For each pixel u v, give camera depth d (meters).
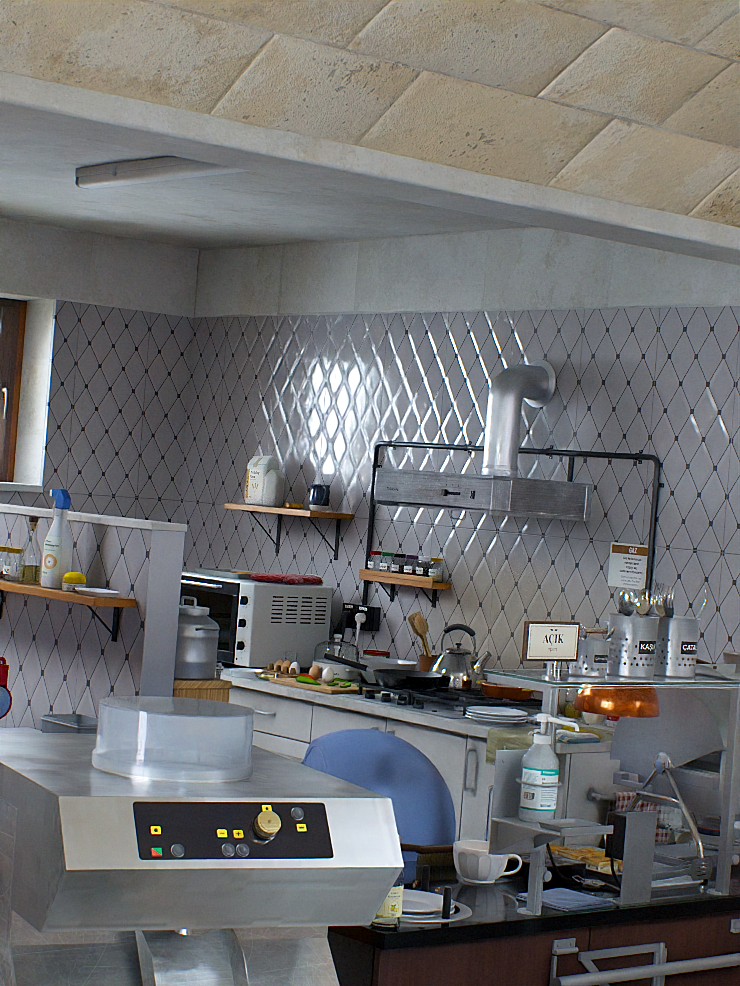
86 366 8.688
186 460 8.997
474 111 4.455
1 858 3.283
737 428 6.649
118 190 7.305
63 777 3.219
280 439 8.492
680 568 6.801
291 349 8.469
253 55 4.070
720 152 4.899
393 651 7.879
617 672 4.317
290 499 8.419
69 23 3.828
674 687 4.290
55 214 8.159
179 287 8.980
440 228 7.681
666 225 5.069
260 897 3.162
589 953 4.181
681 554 6.801
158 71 4.025
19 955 3.208
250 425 8.655
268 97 4.198
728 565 6.646
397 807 4.701
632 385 7.010
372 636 7.978
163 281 8.926
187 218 7.966
